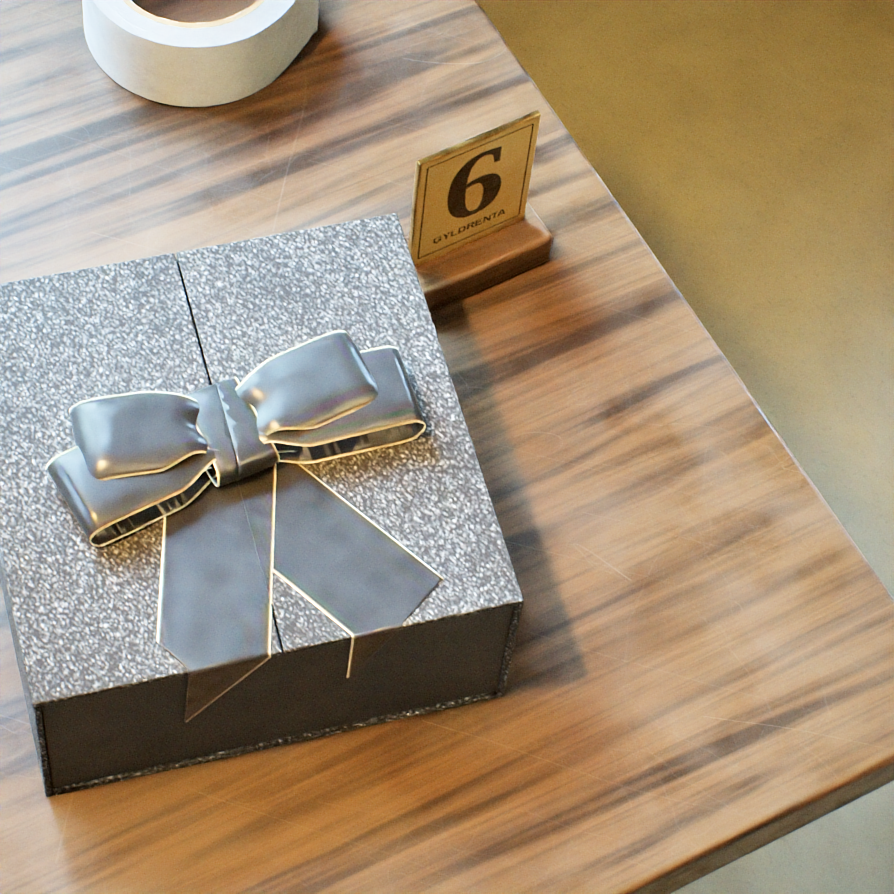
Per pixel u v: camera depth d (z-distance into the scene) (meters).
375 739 1.091
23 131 1.250
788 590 1.146
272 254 1.117
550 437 1.179
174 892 1.047
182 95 1.258
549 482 1.166
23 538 1.032
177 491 1.033
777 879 1.884
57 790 1.064
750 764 1.098
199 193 1.239
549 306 1.219
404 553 1.042
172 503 1.045
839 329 2.155
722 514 1.164
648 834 1.077
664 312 1.222
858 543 2.044
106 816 1.063
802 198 2.226
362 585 1.032
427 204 1.162
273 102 1.272
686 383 1.201
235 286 1.107
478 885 1.059
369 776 1.082
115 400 1.046
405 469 1.064
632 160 2.234
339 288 1.110
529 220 1.220
